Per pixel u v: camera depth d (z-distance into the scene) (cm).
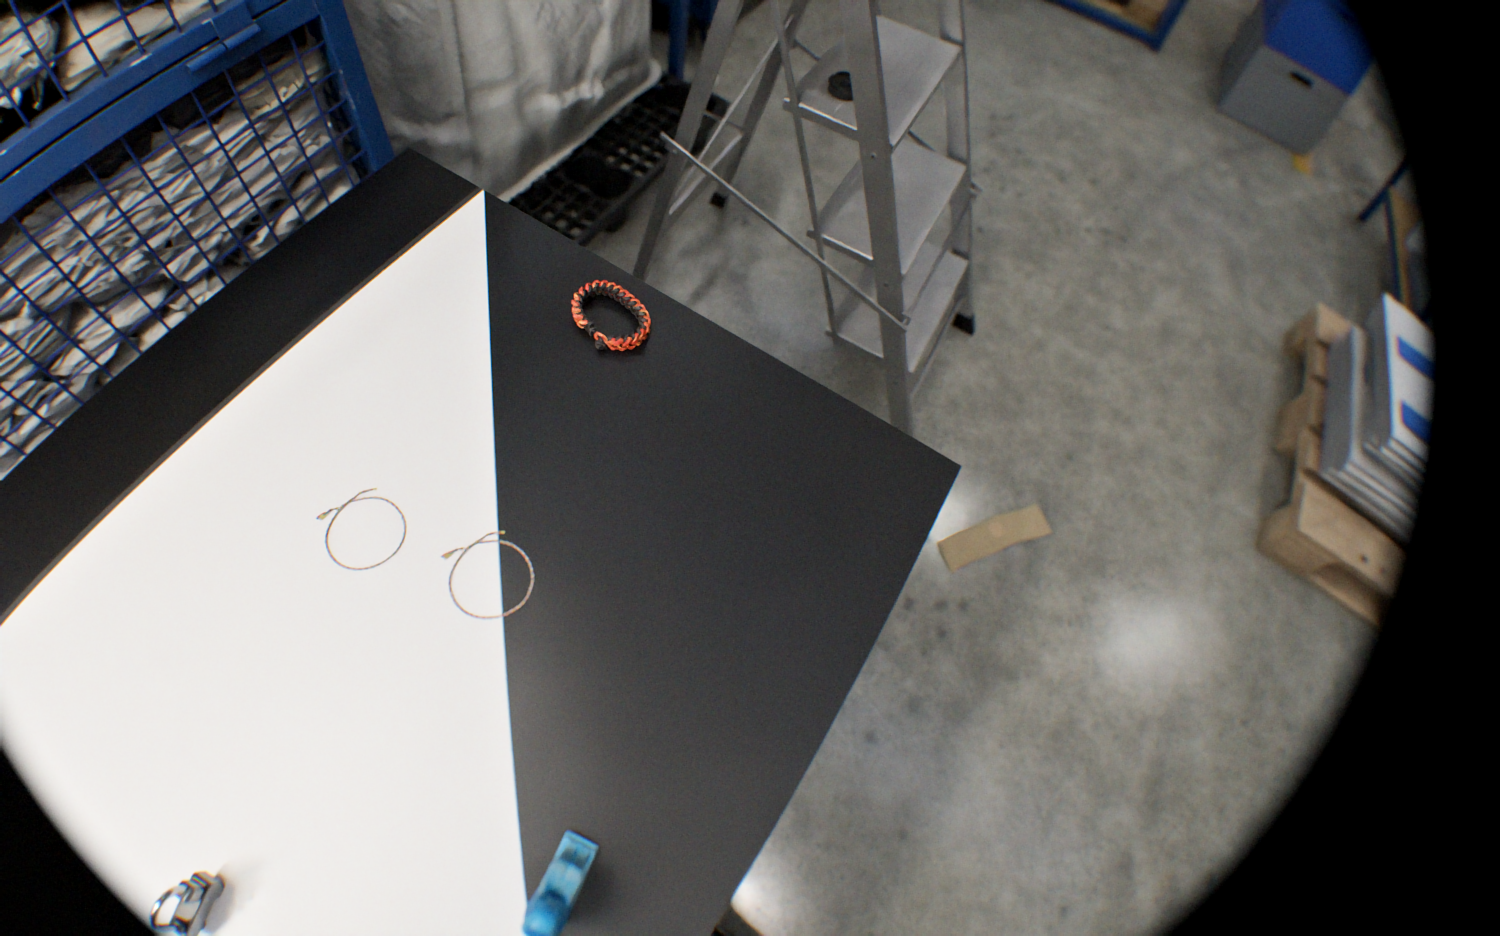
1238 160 223.1
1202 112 238.2
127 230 78.1
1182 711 122.6
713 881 46.0
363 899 44.0
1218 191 212.2
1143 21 269.0
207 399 66.2
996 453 154.4
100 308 82.1
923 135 217.7
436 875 45.3
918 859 109.1
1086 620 133.3
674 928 44.2
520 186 167.1
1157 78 248.8
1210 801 112.2
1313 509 132.5
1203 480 151.8
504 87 135.8
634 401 68.2
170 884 42.6
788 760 50.9
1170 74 251.5
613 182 184.7
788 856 109.4
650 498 62.5
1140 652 129.5
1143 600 135.6
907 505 63.1
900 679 126.6
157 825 45.0
